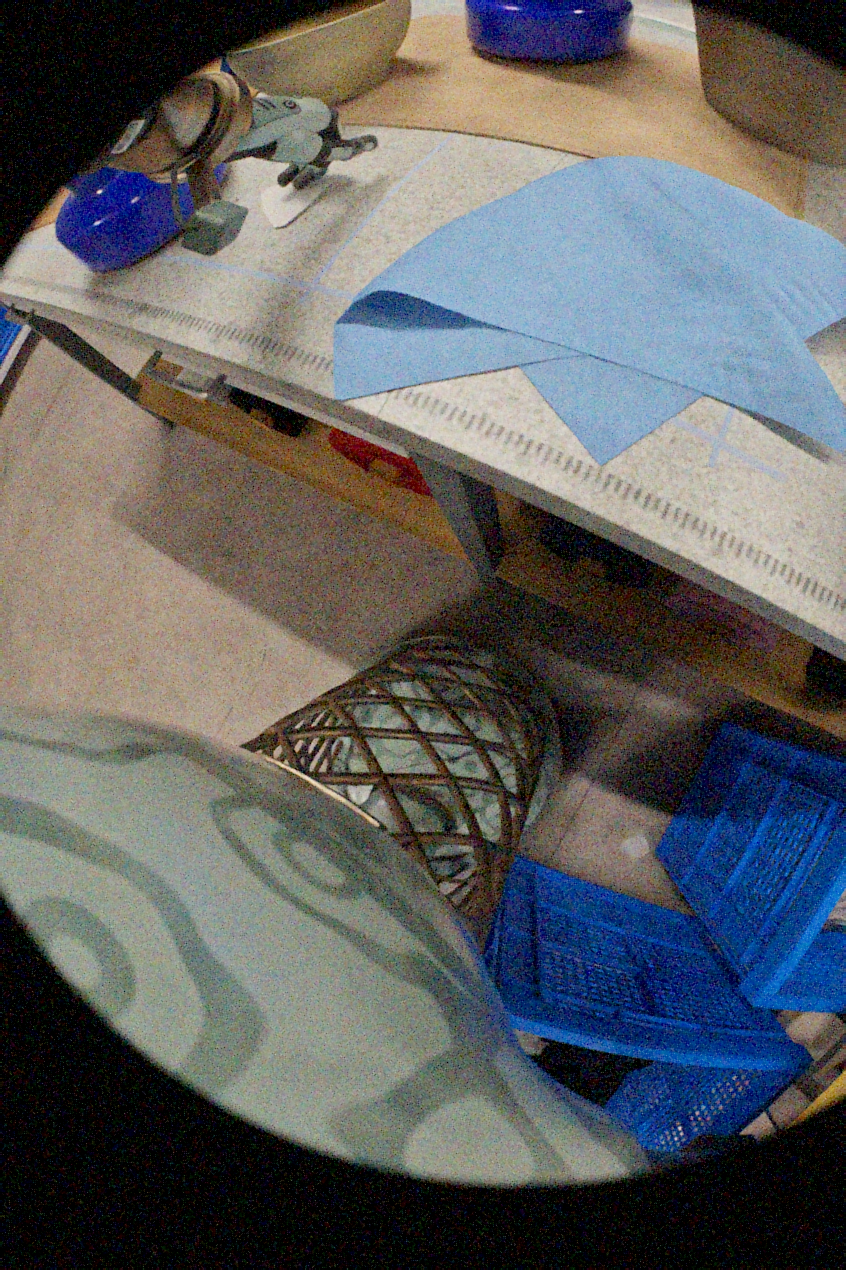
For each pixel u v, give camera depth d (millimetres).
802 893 478
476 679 856
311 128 204
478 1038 85
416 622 1049
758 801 728
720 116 295
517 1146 52
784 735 1019
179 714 1023
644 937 784
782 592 251
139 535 1072
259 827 102
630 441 259
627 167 249
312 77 243
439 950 112
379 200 282
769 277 259
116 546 1069
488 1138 52
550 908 793
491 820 828
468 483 429
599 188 251
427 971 97
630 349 262
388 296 269
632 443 259
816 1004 413
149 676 1032
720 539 254
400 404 263
